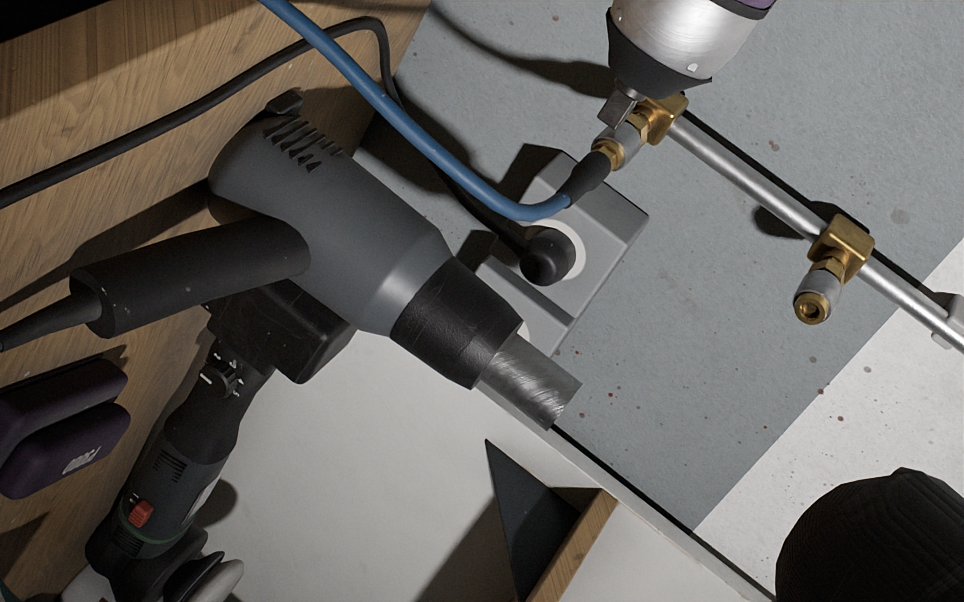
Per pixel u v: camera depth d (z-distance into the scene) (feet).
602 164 2.502
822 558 0.404
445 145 3.183
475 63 3.050
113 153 1.965
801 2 2.662
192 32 2.000
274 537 3.920
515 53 2.993
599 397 3.308
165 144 2.172
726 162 2.763
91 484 3.119
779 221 2.889
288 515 3.851
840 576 0.396
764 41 2.730
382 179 3.309
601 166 2.496
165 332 2.845
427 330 2.352
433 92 3.133
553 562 3.070
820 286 2.534
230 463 3.863
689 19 1.921
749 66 2.767
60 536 3.180
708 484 3.277
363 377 3.486
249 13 2.123
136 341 2.712
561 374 2.398
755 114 2.807
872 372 2.949
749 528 3.281
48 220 1.973
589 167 2.472
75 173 1.893
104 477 3.178
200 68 2.095
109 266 2.089
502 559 3.552
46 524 3.010
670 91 2.031
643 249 3.069
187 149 2.270
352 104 2.955
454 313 2.353
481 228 3.243
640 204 3.021
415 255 2.361
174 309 2.141
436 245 2.408
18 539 2.897
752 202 2.897
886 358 2.919
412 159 3.243
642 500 3.327
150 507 3.216
